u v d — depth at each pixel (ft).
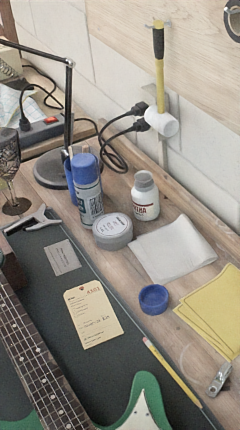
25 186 4.262
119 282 3.455
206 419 2.706
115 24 3.812
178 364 2.973
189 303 3.284
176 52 3.271
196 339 3.105
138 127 3.818
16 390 2.835
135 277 3.489
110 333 3.120
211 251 3.606
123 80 4.298
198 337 3.115
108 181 4.313
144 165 4.282
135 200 3.831
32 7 5.459
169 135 3.469
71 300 3.316
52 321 3.193
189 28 3.064
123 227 3.697
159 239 3.738
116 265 3.574
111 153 4.583
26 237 3.774
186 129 3.734
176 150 4.002
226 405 2.779
